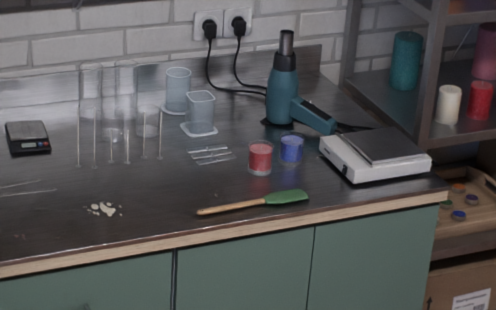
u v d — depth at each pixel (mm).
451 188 3423
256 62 3106
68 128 2792
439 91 2978
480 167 3518
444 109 2977
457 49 3374
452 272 3248
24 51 2833
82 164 2634
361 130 2885
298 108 2836
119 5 2879
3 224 2381
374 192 2603
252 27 3067
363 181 2621
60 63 2892
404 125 2973
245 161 2698
